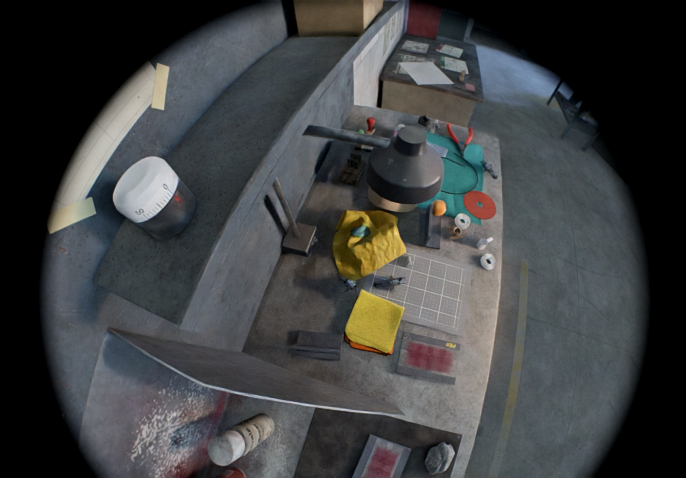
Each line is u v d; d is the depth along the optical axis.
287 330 0.619
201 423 0.472
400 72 1.224
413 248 0.674
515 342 1.430
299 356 0.589
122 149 0.181
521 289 1.537
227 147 0.234
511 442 1.239
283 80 0.277
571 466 1.126
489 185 0.738
